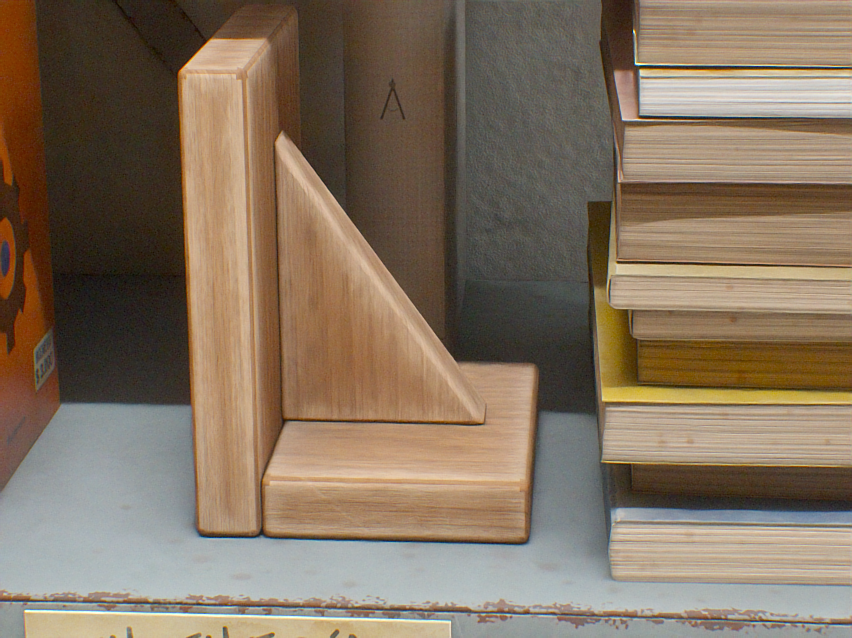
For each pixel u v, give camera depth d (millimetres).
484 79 900
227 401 640
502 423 688
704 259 603
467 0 890
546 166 908
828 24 583
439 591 616
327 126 911
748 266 602
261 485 650
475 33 894
